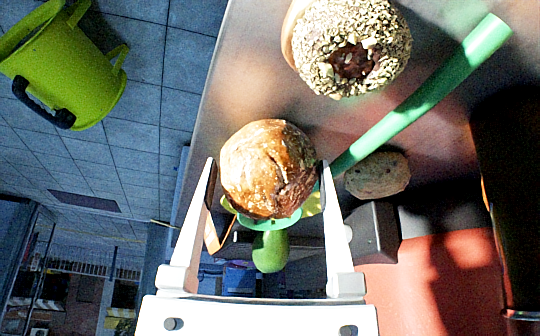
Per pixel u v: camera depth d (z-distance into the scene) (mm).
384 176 221
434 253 247
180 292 123
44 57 734
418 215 283
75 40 815
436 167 261
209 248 425
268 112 186
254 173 156
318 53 103
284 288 1177
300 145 171
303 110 184
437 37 125
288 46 123
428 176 281
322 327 103
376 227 278
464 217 262
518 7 103
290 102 177
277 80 159
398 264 265
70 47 797
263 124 172
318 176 180
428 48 132
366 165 227
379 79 114
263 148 158
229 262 1287
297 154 165
